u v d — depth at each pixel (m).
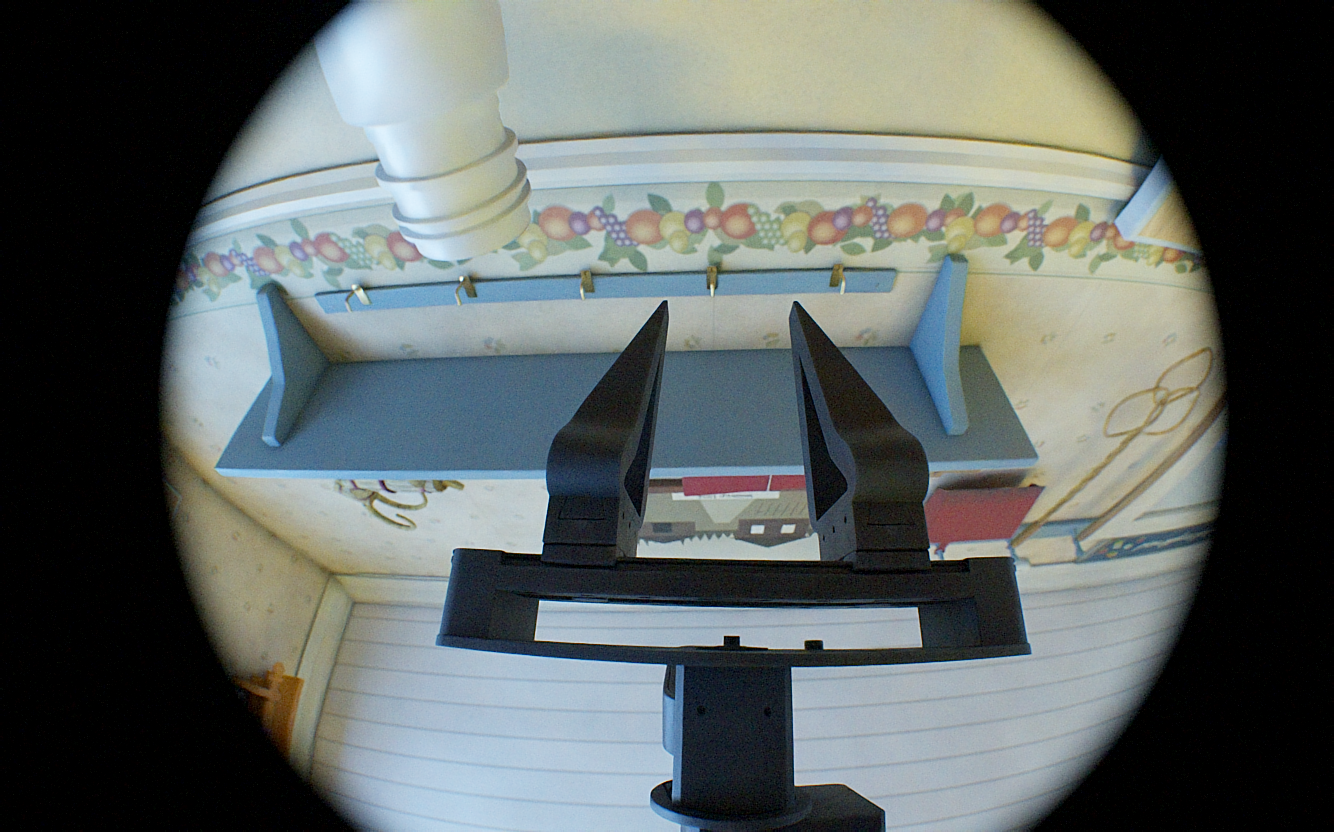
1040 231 0.510
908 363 0.635
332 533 1.170
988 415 0.574
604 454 0.118
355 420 0.596
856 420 0.130
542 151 0.439
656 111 0.422
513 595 0.124
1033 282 0.567
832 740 1.182
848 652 0.100
